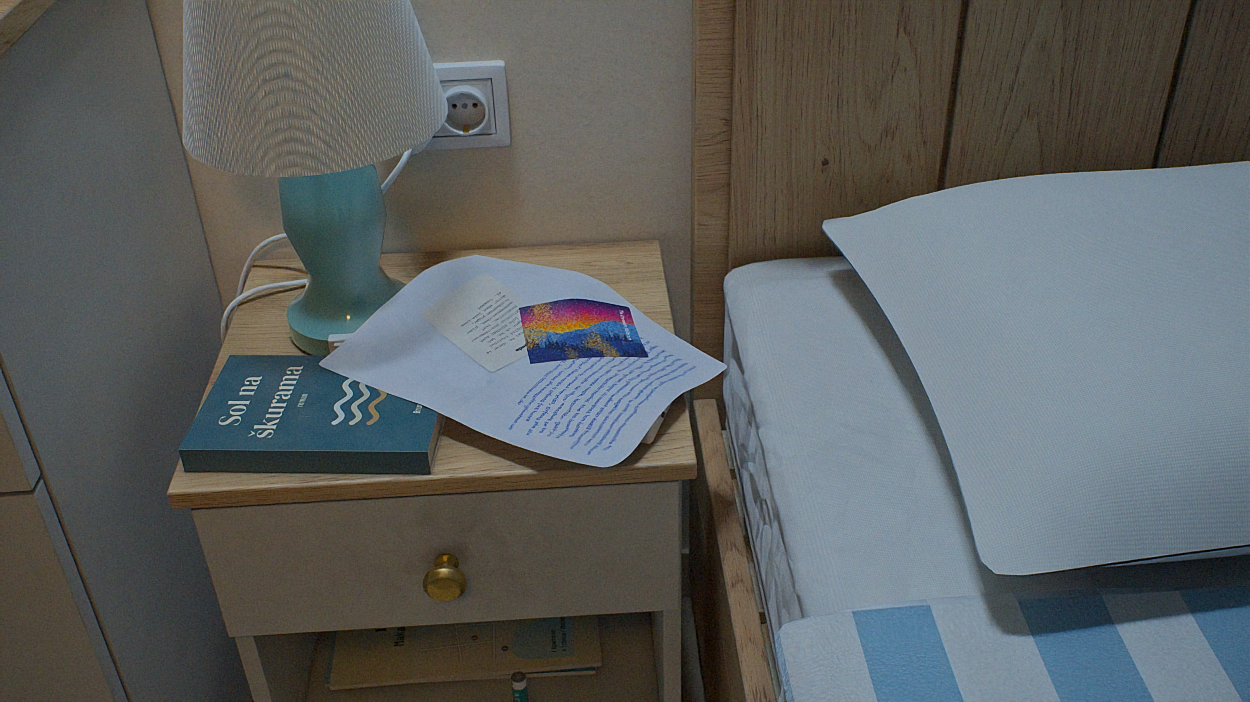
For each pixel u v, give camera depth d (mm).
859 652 748
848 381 996
